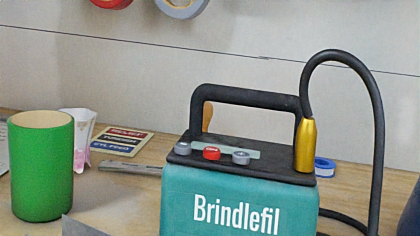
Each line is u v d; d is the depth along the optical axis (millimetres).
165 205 435
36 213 525
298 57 827
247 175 419
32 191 518
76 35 897
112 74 898
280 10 817
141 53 879
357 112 825
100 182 650
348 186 726
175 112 888
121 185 649
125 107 906
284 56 831
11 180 529
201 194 425
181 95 880
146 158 757
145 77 887
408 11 779
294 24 817
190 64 866
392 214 645
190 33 855
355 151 839
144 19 866
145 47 876
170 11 774
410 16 780
